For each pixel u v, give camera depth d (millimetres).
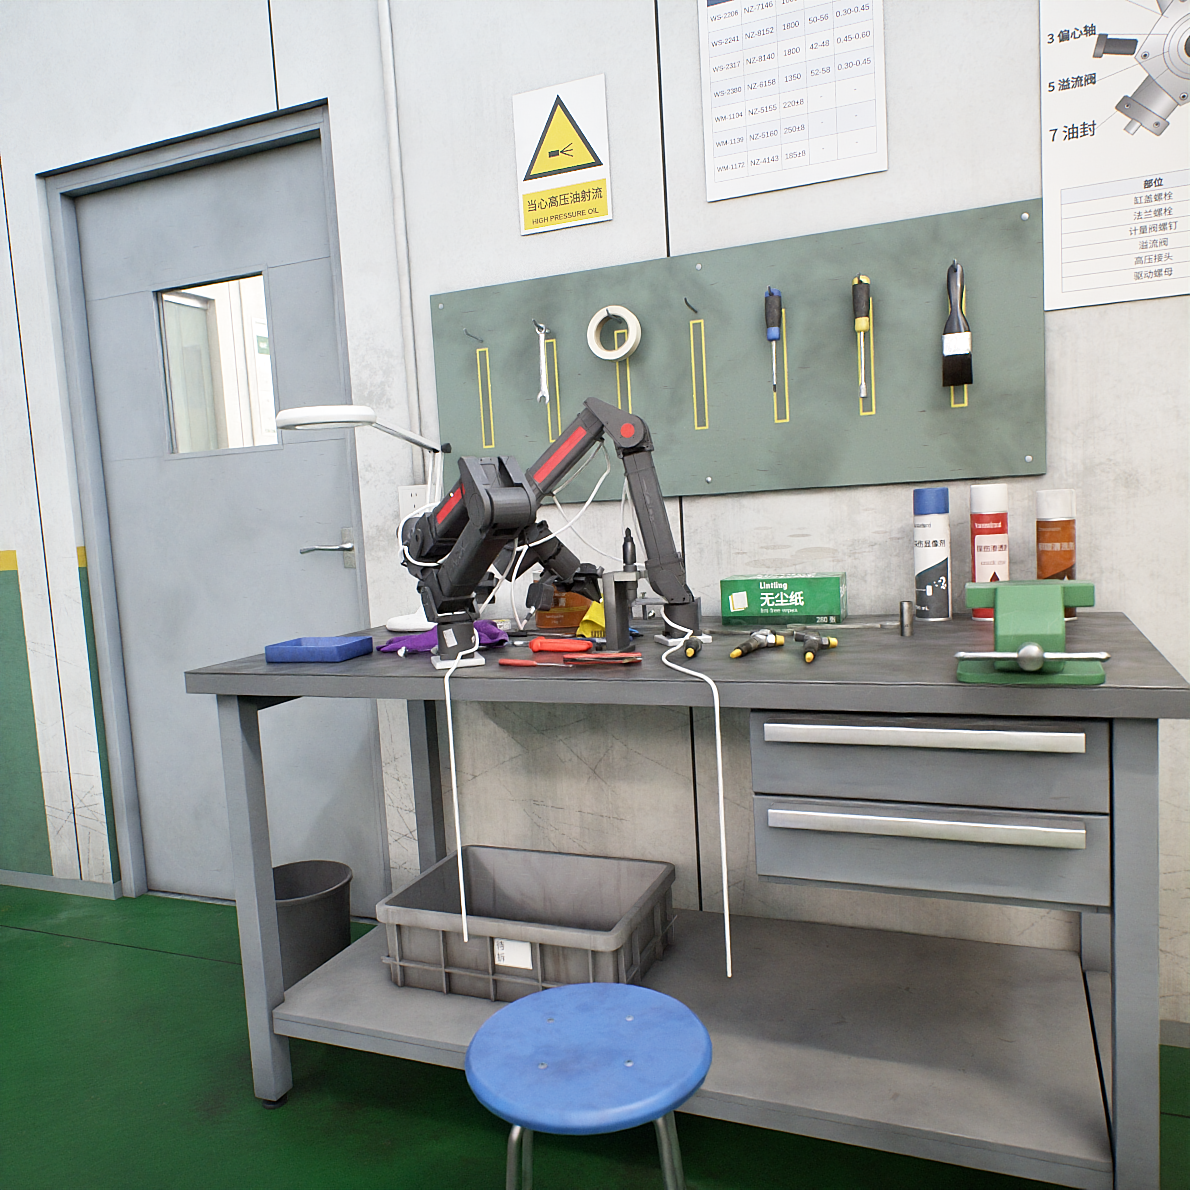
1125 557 1809
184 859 2915
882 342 1912
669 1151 1097
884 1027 1638
